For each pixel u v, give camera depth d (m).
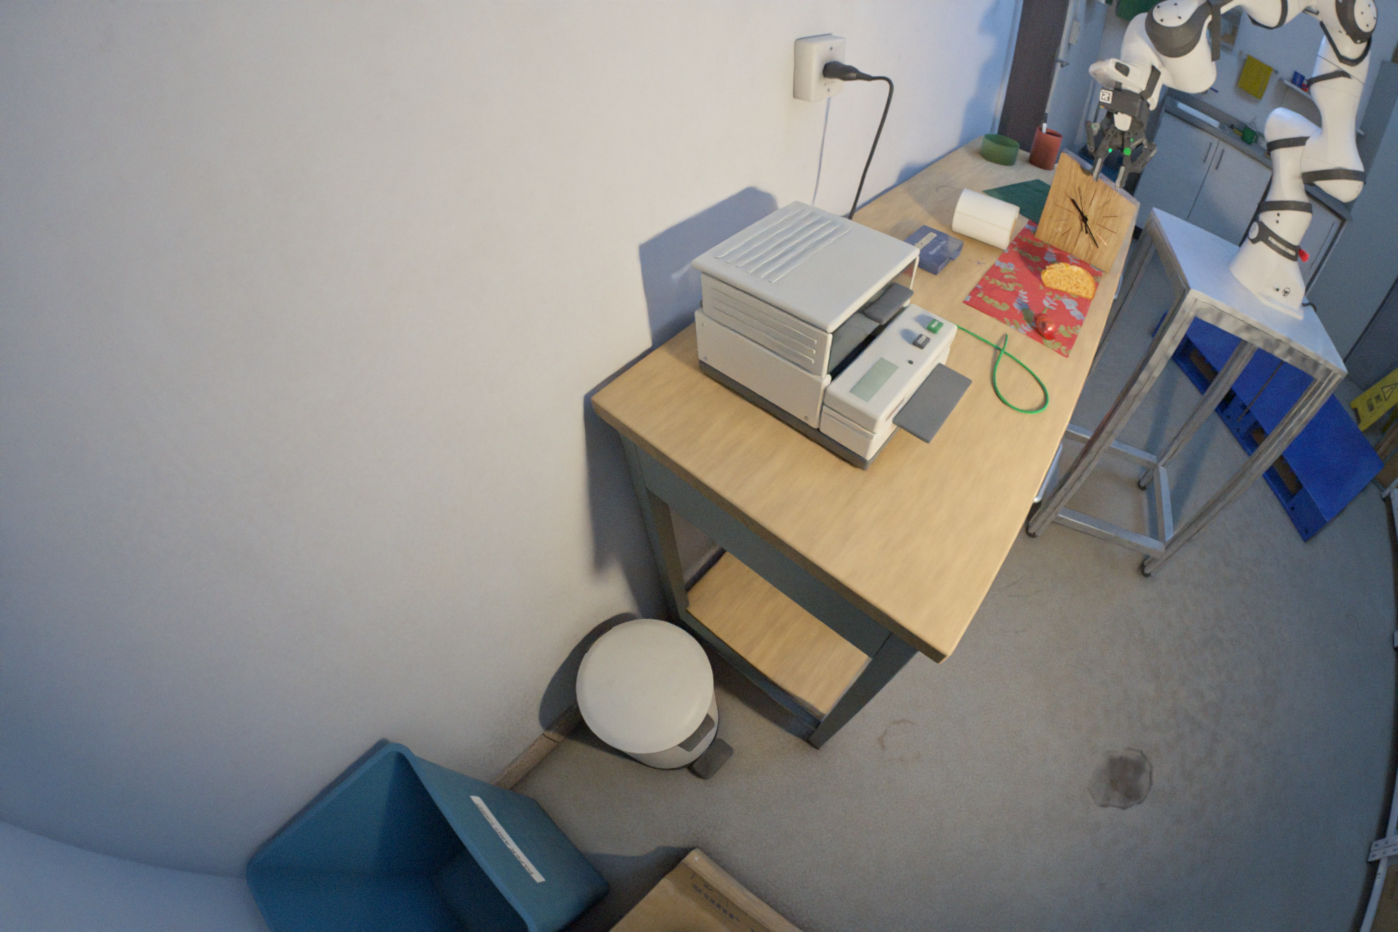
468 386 0.502
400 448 0.469
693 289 0.706
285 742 0.477
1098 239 0.783
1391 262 1.303
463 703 0.762
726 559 1.230
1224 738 0.947
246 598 0.380
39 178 0.114
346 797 0.569
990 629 1.263
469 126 0.360
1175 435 1.319
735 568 1.215
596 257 0.547
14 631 0.159
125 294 0.204
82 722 0.226
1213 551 1.321
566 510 0.737
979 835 0.940
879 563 0.486
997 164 1.109
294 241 0.298
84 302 0.178
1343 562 1.185
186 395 0.273
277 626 0.421
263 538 0.377
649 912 0.583
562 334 0.568
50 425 0.177
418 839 0.775
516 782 1.060
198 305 0.256
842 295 0.485
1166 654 1.142
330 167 0.292
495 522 0.632
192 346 0.264
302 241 0.303
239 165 0.236
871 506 0.527
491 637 0.740
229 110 0.210
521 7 0.327
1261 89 1.673
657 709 0.837
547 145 0.427
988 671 1.192
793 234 0.559
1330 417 1.474
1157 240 0.914
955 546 0.493
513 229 0.450
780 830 0.996
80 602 0.223
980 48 1.007
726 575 1.205
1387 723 0.739
